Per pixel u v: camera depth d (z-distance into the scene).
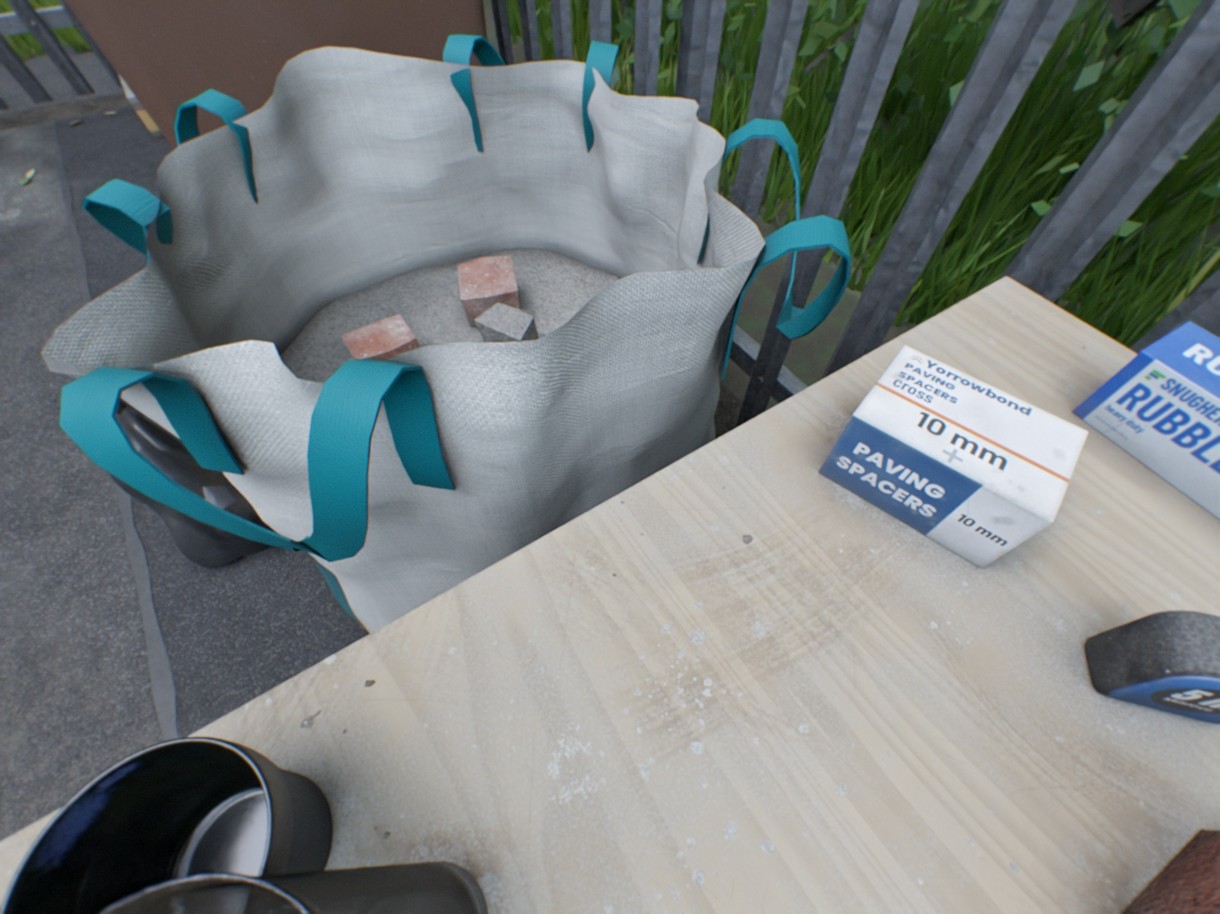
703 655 0.318
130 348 0.521
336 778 0.277
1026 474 0.314
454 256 1.100
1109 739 0.299
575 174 0.973
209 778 0.247
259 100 0.892
